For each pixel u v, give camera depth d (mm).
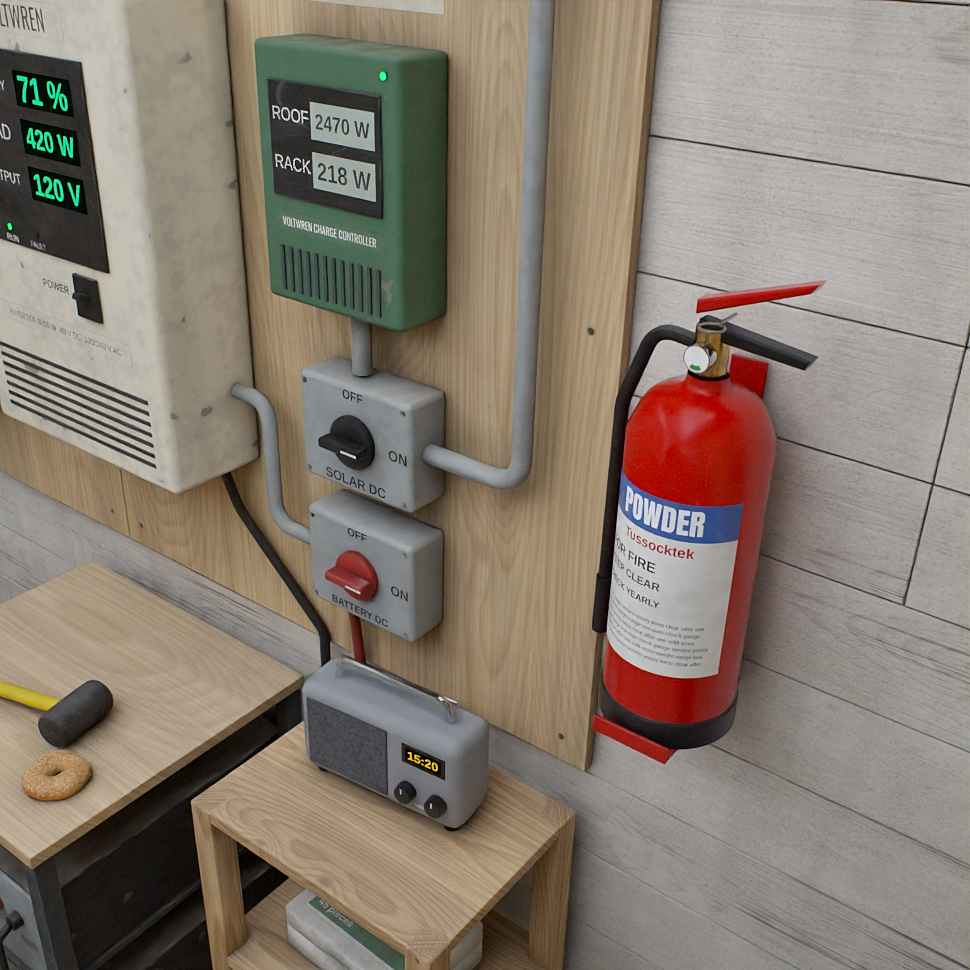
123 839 1627
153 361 1466
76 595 1964
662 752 1163
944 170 963
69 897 1568
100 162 1380
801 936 1387
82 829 1493
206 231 1451
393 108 1168
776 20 1002
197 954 1847
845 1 961
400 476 1391
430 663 1602
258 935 1652
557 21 1111
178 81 1348
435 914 1348
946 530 1080
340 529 1502
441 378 1385
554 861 1512
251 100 1409
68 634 1862
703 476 1032
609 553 1199
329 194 1264
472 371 1349
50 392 1654
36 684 1744
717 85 1057
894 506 1104
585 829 1560
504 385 1326
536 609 1431
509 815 1496
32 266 1560
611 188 1143
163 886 1725
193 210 1424
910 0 932
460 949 1555
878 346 1055
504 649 1496
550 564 1387
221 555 1829
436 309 1318
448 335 1351
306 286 1347
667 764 1419
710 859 1434
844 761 1251
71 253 1483
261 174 1446
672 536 1068
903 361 1046
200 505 1813
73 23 1315
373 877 1396
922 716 1170
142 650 1829
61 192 1446
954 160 955
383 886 1384
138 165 1343
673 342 1189
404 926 1331
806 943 1386
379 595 1503
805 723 1265
